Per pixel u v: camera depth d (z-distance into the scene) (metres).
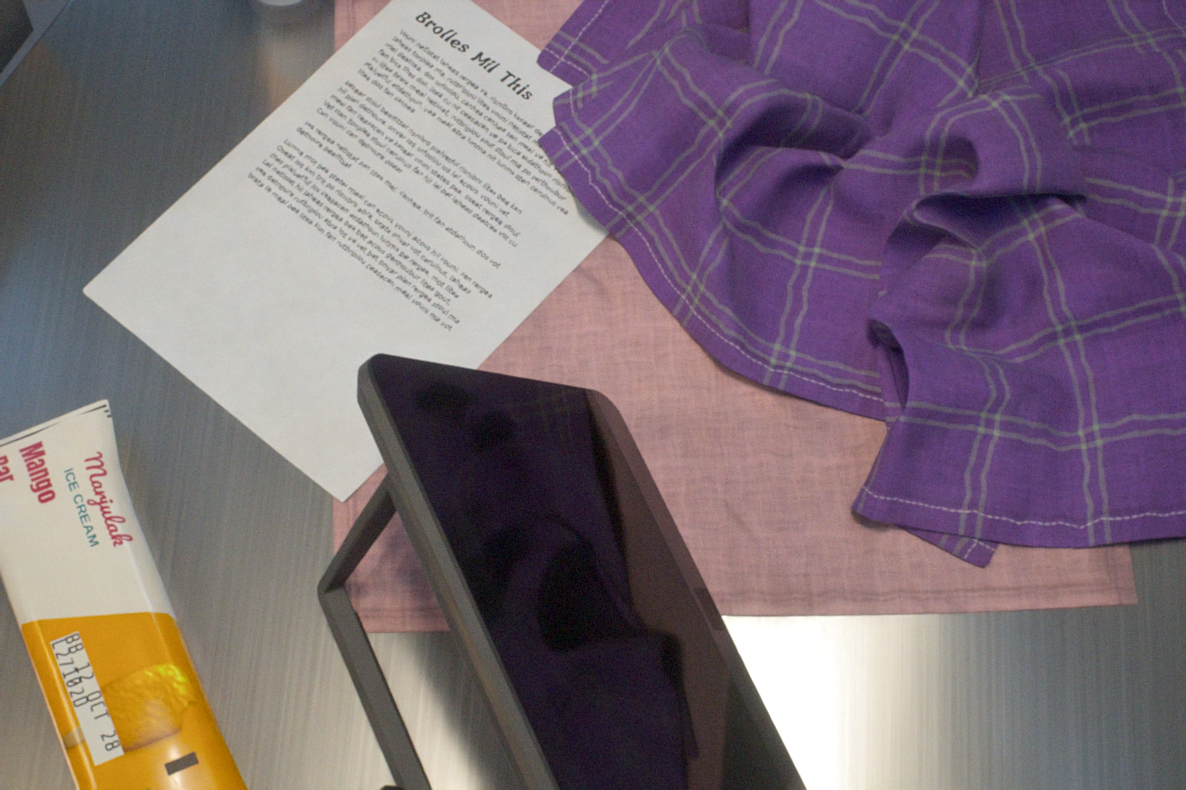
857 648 0.909
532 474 0.867
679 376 0.960
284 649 0.912
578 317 0.973
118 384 0.963
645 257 0.981
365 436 0.950
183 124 1.018
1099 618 0.913
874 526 0.930
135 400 0.960
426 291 0.978
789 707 0.899
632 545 0.890
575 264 0.983
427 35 1.034
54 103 1.023
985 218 0.967
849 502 0.935
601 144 0.996
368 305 0.975
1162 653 0.906
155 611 0.894
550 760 0.767
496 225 0.991
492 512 0.831
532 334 0.969
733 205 0.972
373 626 0.915
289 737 0.897
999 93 0.951
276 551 0.930
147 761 0.867
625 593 0.865
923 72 0.989
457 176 1.002
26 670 0.910
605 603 0.851
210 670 0.909
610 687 0.820
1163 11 1.030
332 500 0.939
